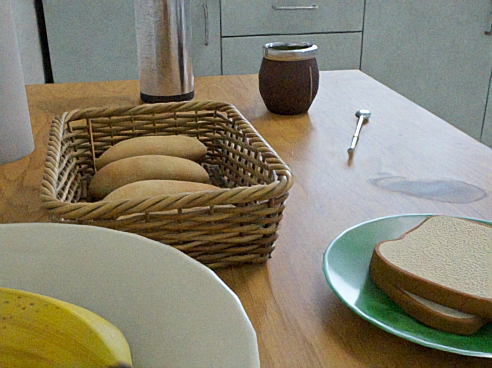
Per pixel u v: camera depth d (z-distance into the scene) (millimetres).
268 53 820
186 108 637
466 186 609
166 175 543
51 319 211
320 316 406
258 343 380
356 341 381
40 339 207
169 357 288
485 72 2045
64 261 339
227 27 1840
